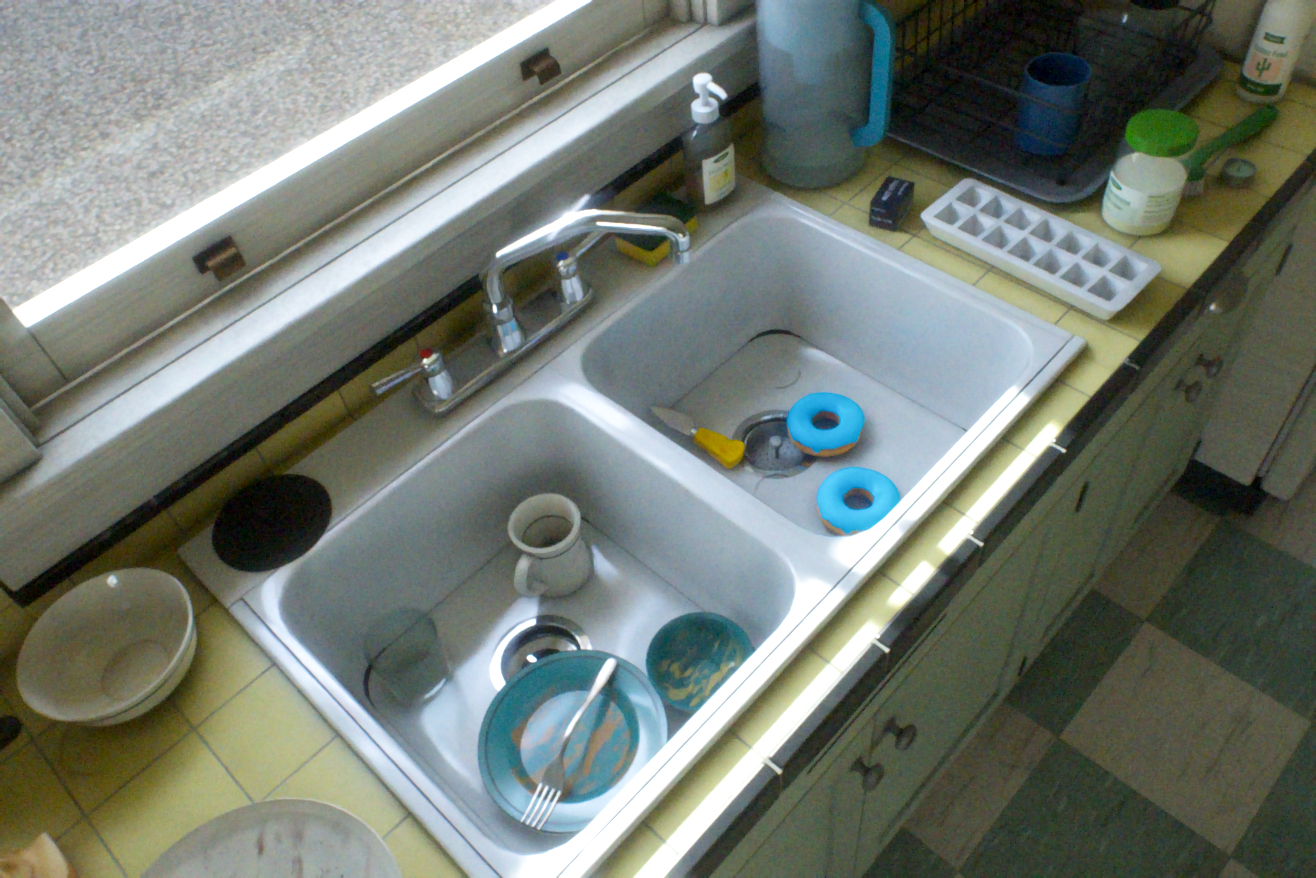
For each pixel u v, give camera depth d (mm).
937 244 1308
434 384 1156
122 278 993
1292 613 1941
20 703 999
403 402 1195
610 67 1292
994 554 1176
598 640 1192
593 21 1267
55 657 989
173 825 908
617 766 1080
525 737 1111
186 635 955
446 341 1261
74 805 928
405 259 1104
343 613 1136
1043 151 1351
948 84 1525
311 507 1102
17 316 940
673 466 1101
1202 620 1948
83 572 1046
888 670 987
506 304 1176
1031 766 1800
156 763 947
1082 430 1096
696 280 1330
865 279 1320
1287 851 1677
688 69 1284
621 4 1287
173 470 1060
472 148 1205
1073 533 1479
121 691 990
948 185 1381
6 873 847
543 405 1187
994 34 1504
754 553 1055
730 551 1089
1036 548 1378
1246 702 1840
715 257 1338
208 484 1106
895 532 1024
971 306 1221
